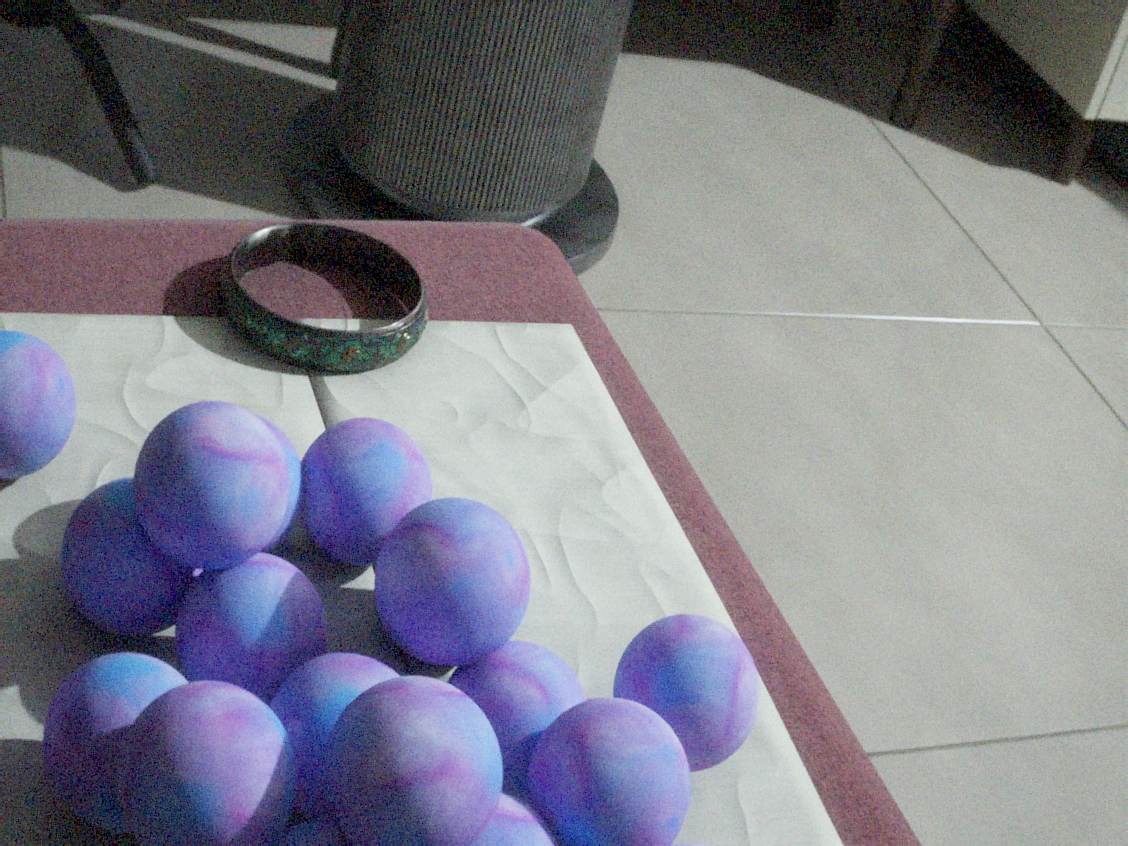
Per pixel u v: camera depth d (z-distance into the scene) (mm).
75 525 392
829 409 1425
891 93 2011
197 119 1548
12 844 350
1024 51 1954
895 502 1342
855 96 1974
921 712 1153
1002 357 1571
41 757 370
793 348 1488
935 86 2068
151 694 346
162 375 489
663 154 1724
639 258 1544
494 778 327
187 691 326
